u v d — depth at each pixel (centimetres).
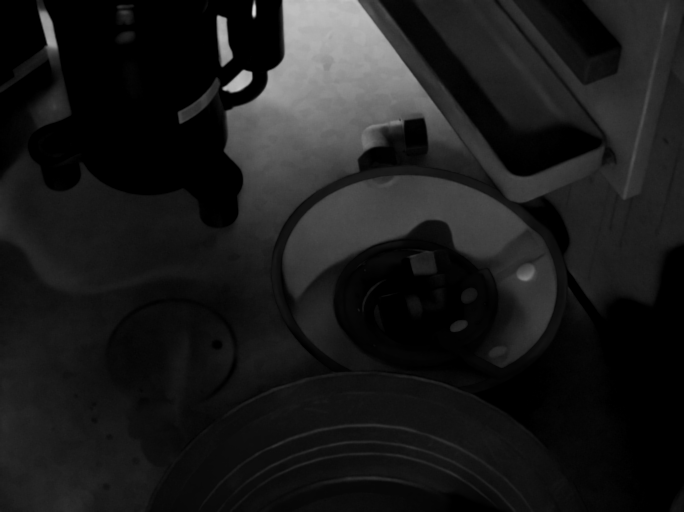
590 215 106.1
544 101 100.3
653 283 101.0
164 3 97.4
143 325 109.4
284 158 118.6
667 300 100.0
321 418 95.9
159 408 105.2
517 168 97.0
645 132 91.7
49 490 101.4
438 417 95.1
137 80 102.4
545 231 107.6
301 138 119.8
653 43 85.4
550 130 98.9
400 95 122.5
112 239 114.0
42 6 129.0
